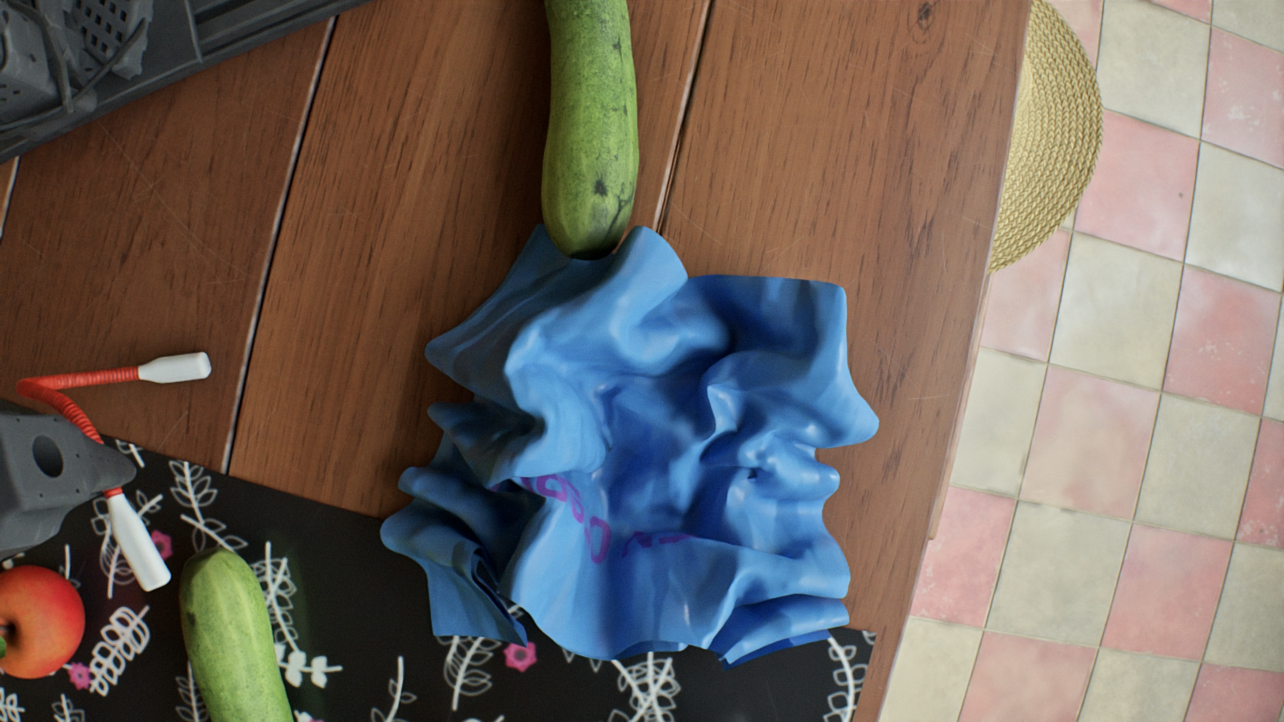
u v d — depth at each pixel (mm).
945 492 735
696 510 422
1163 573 1174
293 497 427
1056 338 1187
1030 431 1183
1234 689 1165
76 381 398
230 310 432
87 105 363
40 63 319
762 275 431
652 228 433
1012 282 1190
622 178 394
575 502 385
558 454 367
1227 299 1188
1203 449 1180
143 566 312
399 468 429
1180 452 1180
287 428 430
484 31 437
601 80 394
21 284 434
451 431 394
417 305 432
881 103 434
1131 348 1186
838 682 422
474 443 385
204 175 435
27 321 433
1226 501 1177
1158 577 1174
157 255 434
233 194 435
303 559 426
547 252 430
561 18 402
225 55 430
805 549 387
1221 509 1176
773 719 422
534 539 360
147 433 430
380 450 430
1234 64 1200
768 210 432
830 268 431
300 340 432
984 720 1168
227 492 428
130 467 316
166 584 426
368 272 433
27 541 238
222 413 431
